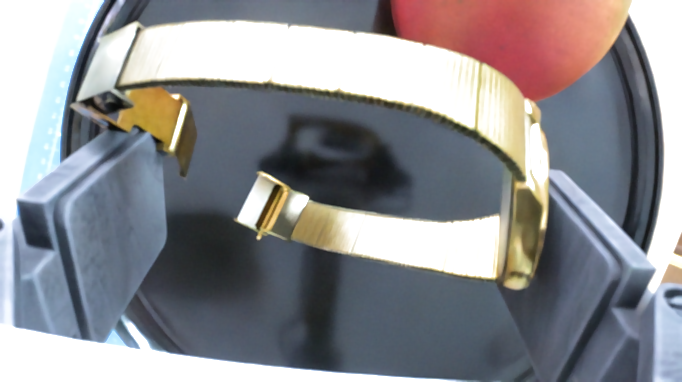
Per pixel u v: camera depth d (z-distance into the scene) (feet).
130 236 0.263
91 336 0.219
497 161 0.815
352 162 0.809
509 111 0.204
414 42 0.203
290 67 0.197
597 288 0.212
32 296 0.175
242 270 0.834
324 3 0.767
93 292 0.218
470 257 0.314
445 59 0.201
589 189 0.827
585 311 0.219
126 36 0.226
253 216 0.427
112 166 0.228
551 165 0.818
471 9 0.513
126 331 0.801
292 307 0.846
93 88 0.223
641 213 0.807
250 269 0.834
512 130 0.200
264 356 0.860
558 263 0.254
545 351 0.253
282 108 0.792
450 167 0.814
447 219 0.828
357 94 0.188
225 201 0.814
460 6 0.518
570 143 0.813
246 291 0.840
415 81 0.192
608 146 0.815
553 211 0.268
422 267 0.325
